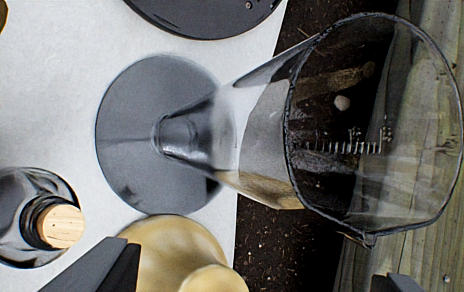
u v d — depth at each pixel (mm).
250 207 434
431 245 414
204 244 393
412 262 406
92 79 380
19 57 361
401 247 402
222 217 421
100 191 382
